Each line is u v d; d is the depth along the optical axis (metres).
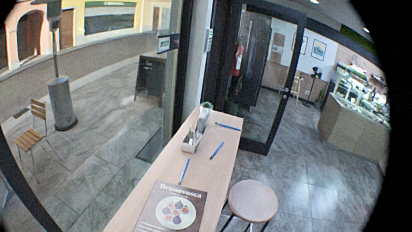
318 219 1.595
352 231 1.302
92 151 2.321
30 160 1.936
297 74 4.448
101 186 1.874
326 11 2.919
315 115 4.087
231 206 1.001
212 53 2.217
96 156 2.260
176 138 0.995
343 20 2.785
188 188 0.718
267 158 2.539
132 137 2.678
